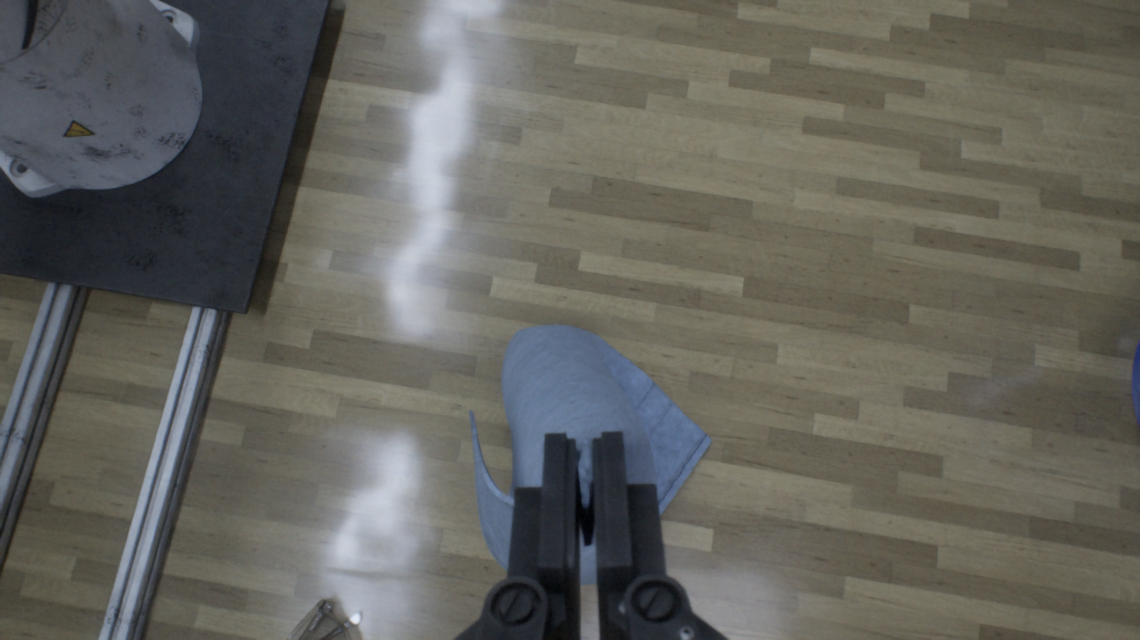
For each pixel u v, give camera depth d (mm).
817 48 641
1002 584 546
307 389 579
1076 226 605
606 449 171
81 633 541
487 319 590
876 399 576
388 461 567
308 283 597
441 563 550
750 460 566
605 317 590
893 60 638
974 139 622
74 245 577
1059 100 630
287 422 573
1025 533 554
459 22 648
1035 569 548
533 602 144
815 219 608
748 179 615
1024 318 589
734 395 577
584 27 646
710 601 544
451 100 632
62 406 577
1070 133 623
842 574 548
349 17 649
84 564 551
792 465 565
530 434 296
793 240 604
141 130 558
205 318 571
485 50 642
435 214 610
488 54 641
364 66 639
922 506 558
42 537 555
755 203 611
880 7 650
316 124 627
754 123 626
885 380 579
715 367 581
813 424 572
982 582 546
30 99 489
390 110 630
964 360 582
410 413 574
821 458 566
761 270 598
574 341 480
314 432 572
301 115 629
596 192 613
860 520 556
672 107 630
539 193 613
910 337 586
